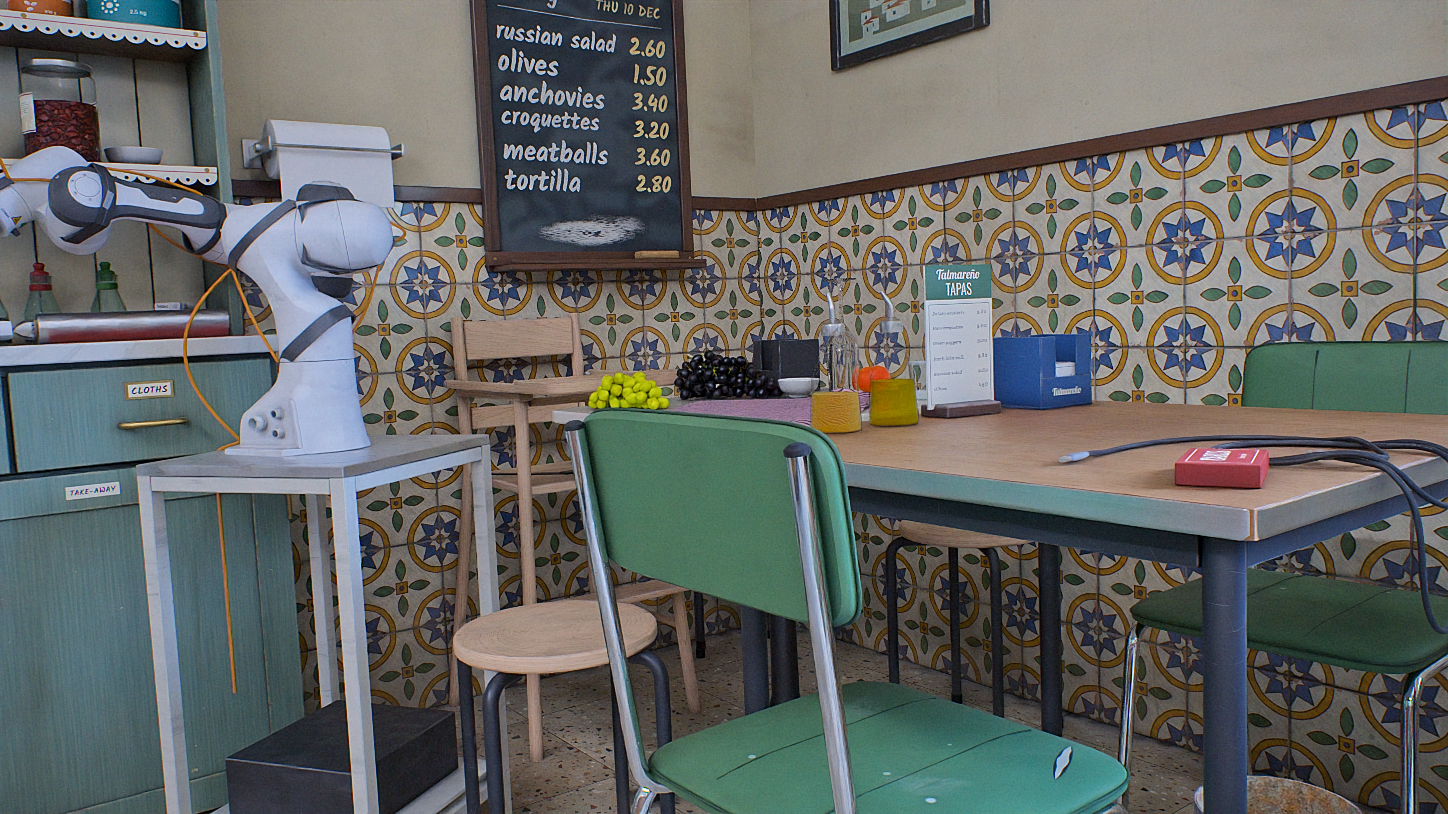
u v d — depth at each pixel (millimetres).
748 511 893
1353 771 1909
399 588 2523
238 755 1693
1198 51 2023
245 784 1675
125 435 1763
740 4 3037
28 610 1697
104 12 1973
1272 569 1994
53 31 1891
